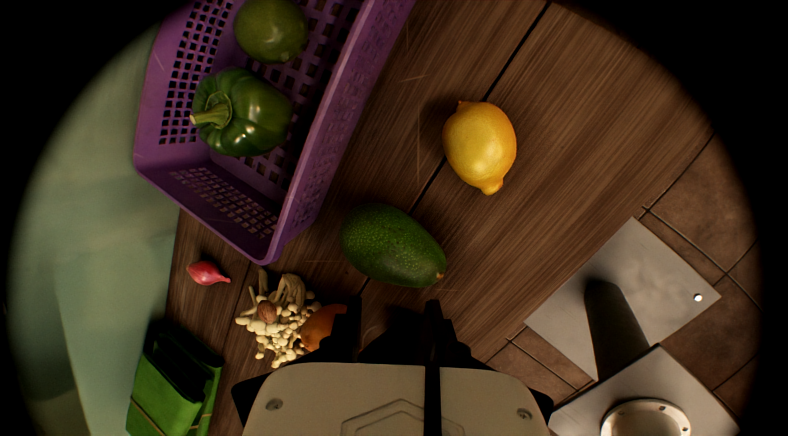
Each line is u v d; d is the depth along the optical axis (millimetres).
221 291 473
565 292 998
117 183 348
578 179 236
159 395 488
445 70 244
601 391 455
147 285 501
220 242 434
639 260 872
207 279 432
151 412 526
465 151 219
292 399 108
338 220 341
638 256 870
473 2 215
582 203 241
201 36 276
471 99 246
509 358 1182
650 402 419
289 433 96
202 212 314
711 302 819
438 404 105
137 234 421
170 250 494
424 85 256
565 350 1065
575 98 215
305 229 364
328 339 159
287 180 349
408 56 251
